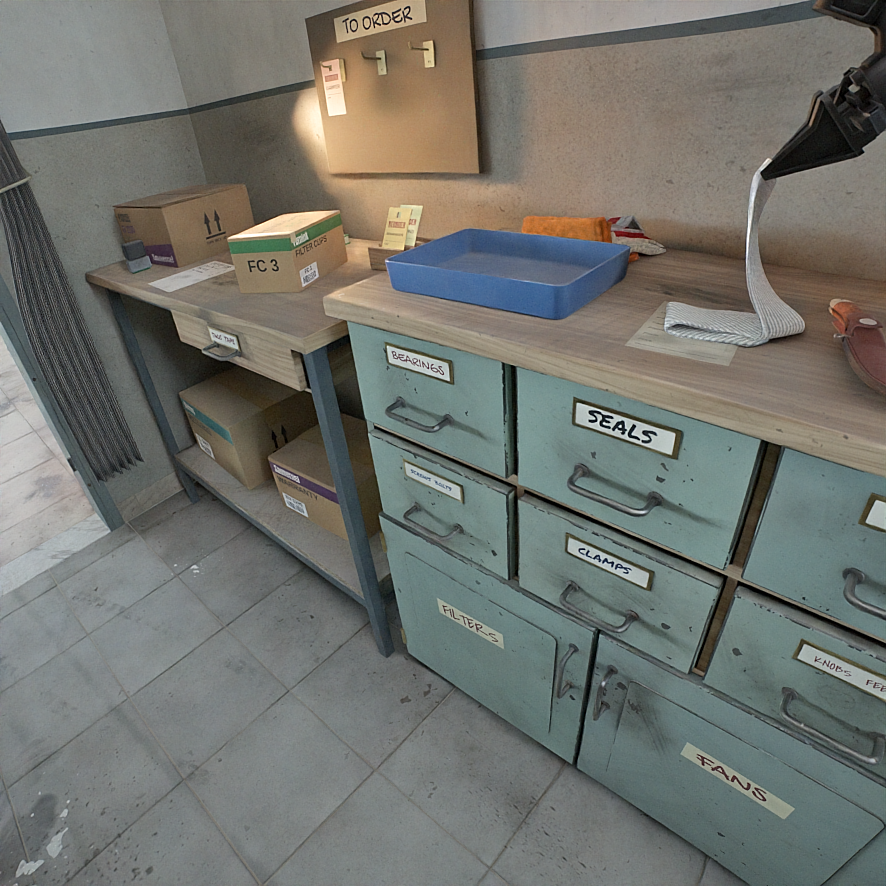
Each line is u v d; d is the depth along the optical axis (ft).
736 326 1.823
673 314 1.888
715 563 1.833
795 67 2.080
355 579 4.190
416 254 2.602
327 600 4.968
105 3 4.382
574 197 3.052
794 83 2.107
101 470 5.516
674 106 2.454
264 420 5.108
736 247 2.593
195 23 4.462
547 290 1.987
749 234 1.684
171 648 4.621
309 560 4.488
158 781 3.627
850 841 1.988
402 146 3.614
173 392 6.143
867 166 2.081
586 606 2.423
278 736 3.882
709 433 1.625
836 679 1.699
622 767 2.869
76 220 4.785
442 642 3.587
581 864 3.006
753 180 1.664
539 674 2.965
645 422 1.761
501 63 2.909
